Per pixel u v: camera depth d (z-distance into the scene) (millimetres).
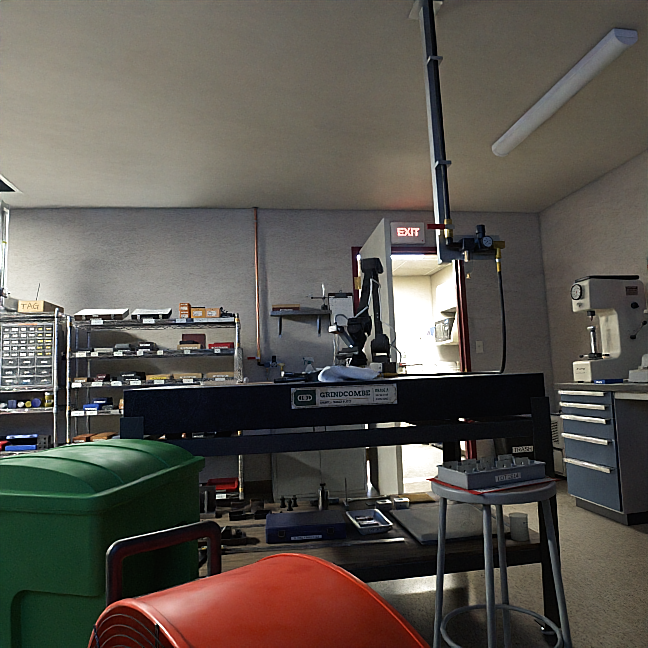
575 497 3413
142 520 1116
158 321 3697
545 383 4753
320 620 510
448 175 3923
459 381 1813
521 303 4811
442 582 1486
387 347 2377
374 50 2349
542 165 3777
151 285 4330
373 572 1688
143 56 2315
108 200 4157
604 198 4000
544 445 1823
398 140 3296
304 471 3897
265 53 2340
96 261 4285
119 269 4306
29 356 3587
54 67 2353
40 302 3612
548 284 4816
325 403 1733
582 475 3261
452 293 6328
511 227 4888
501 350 4726
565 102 2726
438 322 6556
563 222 4551
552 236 4728
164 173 3668
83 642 978
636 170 3644
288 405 1715
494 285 4791
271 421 1701
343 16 2110
